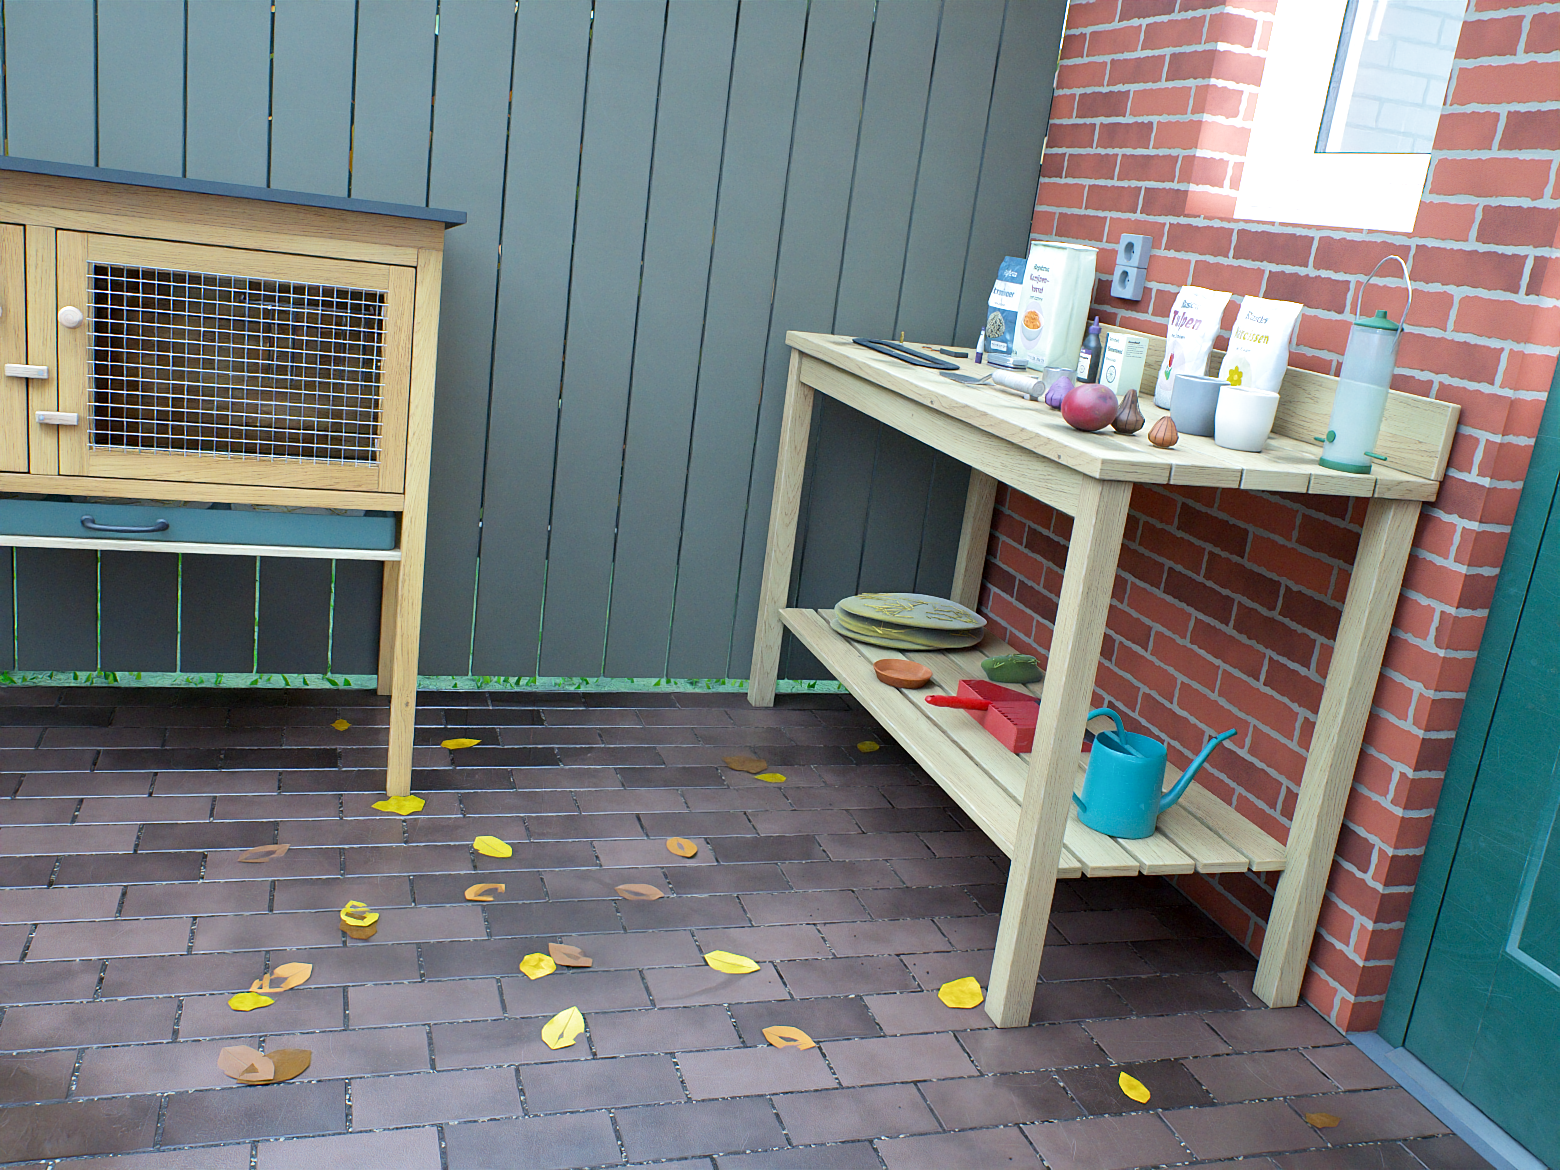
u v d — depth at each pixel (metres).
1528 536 1.934
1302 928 2.172
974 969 2.202
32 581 2.763
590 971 2.060
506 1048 1.853
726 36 2.865
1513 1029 1.931
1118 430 2.055
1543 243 1.859
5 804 2.328
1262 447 2.056
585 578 3.106
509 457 2.977
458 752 2.758
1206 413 2.135
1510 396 1.899
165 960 1.952
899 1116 1.819
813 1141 1.748
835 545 3.268
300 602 2.932
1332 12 2.498
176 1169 1.566
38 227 2.107
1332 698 2.093
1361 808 2.135
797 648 3.315
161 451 2.251
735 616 3.245
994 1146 1.784
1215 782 2.475
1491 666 1.986
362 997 1.924
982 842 2.660
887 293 3.129
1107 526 1.856
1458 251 1.995
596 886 2.306
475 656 3.081
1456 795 2.037
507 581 3.054
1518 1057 1.922
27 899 2.059
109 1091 1.677
